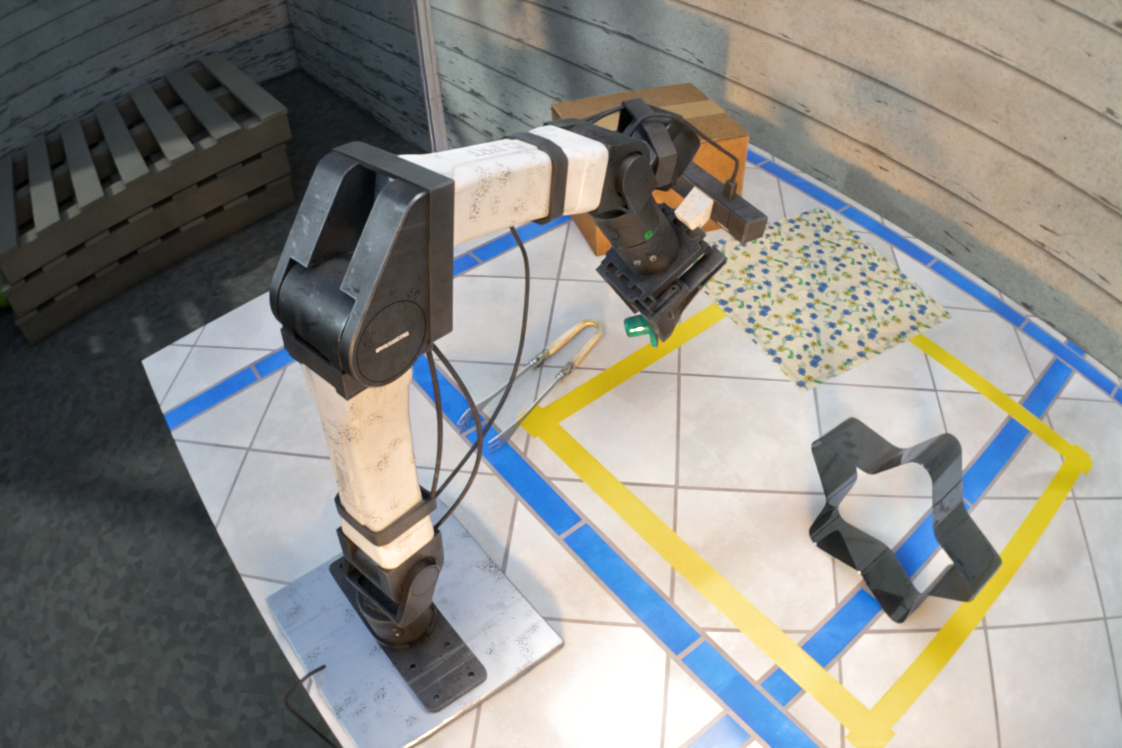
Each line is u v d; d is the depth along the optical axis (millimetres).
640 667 683
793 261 1094
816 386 923
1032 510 773
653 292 714
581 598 738
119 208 2220
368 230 410
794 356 959
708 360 959
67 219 2101
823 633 696
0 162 2488
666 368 952
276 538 789
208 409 924
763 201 1207
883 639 684
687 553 769
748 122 1509
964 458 834
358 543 592
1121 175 888
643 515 804
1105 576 699
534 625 704
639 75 1699
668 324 780
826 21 1208
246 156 2457
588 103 1105
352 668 671
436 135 1061
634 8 1583
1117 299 993
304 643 687
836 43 1219
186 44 3151
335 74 3283
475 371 957
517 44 2021
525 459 860
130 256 2370
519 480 840
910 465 832
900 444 854
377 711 640
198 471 853
